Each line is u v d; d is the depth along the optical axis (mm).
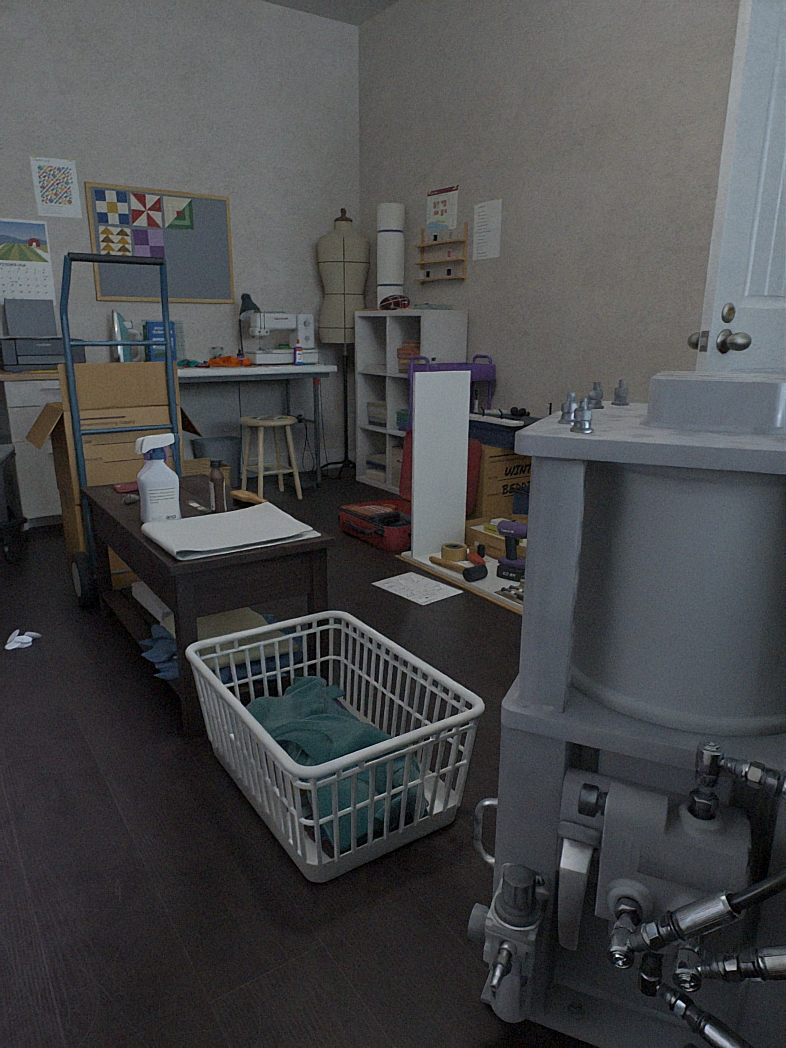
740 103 1799
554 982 1083
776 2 1774
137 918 1212
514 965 933
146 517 1853
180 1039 1008
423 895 1266
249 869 1323
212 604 1692
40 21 3542
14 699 1916
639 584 872
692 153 2772
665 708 887
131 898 1255
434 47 3890
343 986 1090
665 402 872
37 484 3436
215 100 4075
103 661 2135
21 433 3346
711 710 868
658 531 842
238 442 4380
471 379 3703
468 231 3887
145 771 1611
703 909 730
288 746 1495
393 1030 1023
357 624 1748
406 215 4318
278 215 4432
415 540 3027
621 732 873
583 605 961
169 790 1546
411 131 4159
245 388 4577
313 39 4298
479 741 1736
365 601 2613
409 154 4206
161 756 1667
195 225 4155
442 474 3025
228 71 4077
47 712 1853
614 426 892
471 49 3663
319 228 4600
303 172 4456
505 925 930
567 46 3176
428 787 1539
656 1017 1033
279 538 1782
